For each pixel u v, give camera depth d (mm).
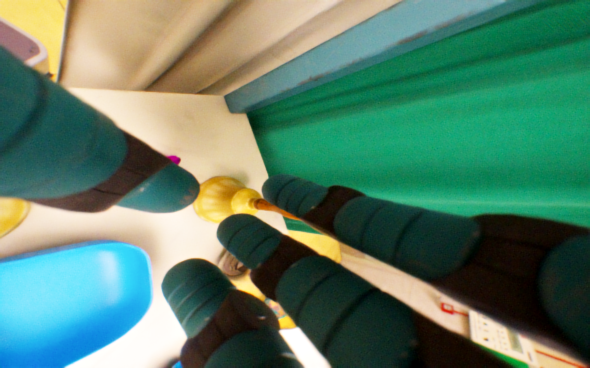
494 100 141
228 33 178
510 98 137
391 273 2445
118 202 65
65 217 150
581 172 140
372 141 216
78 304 152
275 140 292
